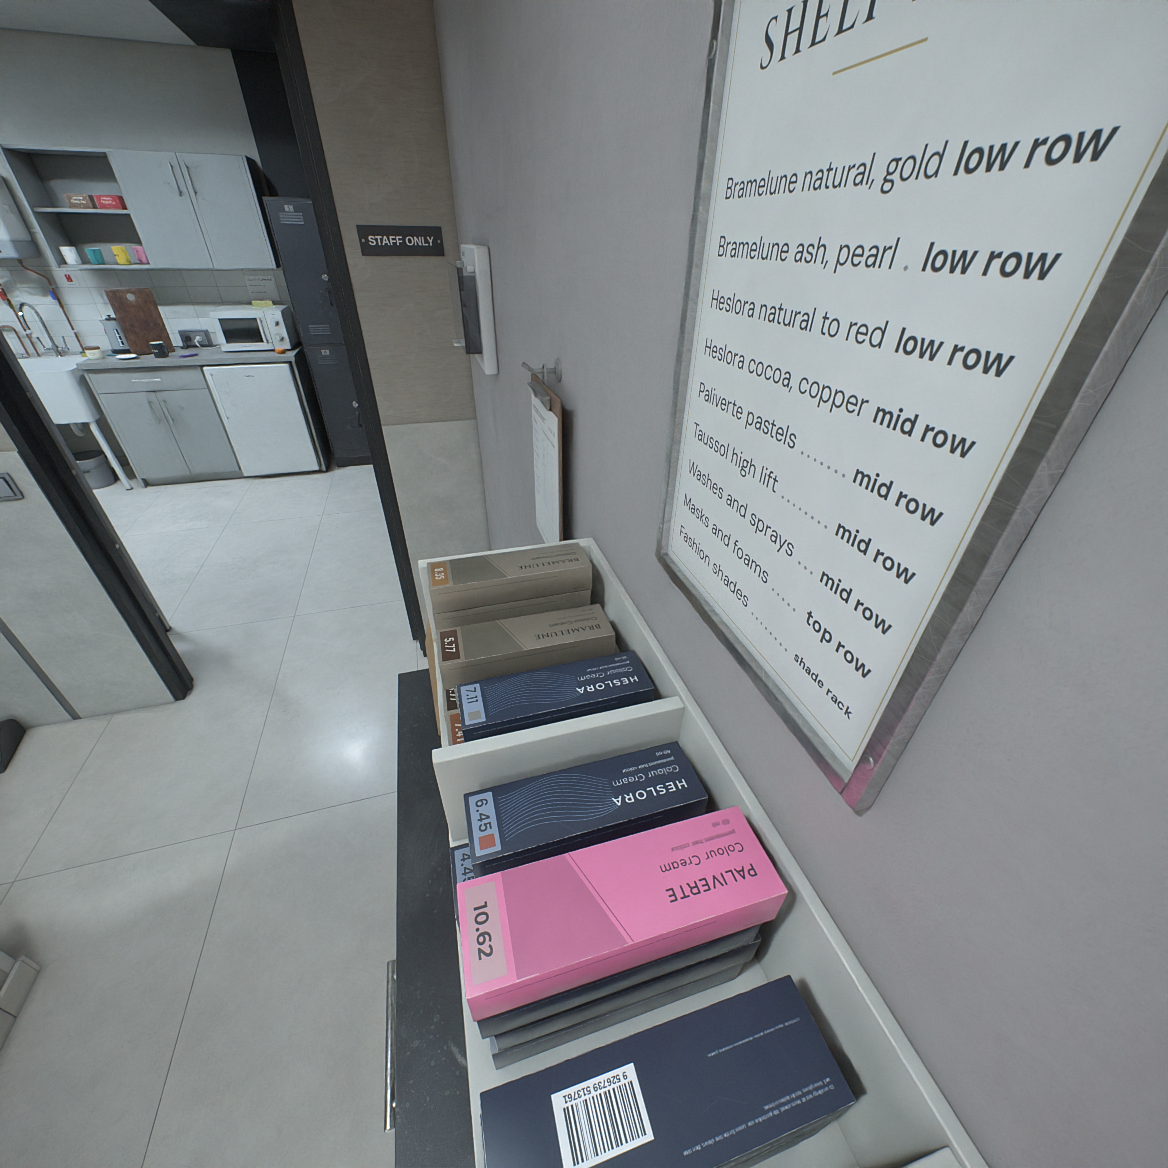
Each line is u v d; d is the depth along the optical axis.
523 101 0.611
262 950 1.411
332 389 3.967
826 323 0.207
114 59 3.108
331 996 1.329
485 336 1.100
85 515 1.727
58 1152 1.098
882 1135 0.244
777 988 0.256
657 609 0.443
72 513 1.679
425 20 1.295
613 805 0.337
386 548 3.218
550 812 0.332
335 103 1.330
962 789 0.185
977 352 0.153
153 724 2.050
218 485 3.977
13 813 1.731
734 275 0.261
